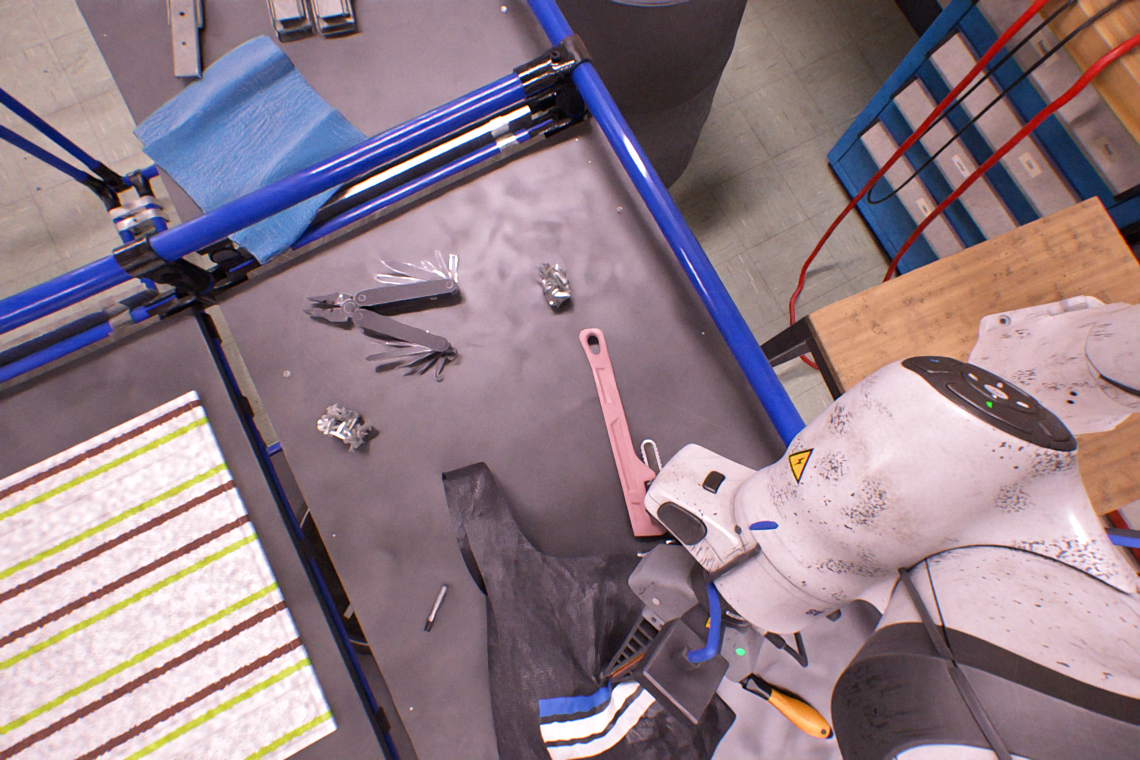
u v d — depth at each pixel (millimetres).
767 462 581
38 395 583
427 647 548
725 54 1099
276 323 599
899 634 197
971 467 212
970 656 172
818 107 1645
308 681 538
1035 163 1030
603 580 491
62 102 1614
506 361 595
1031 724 154
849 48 1678
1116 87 793
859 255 1572
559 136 638
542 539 566
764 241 1575
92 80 1626
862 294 692
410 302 595
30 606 546
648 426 586
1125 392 516
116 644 541
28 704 533
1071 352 554
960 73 1072
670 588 360
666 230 544
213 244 613
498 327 601
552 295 586
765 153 1619
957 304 692
